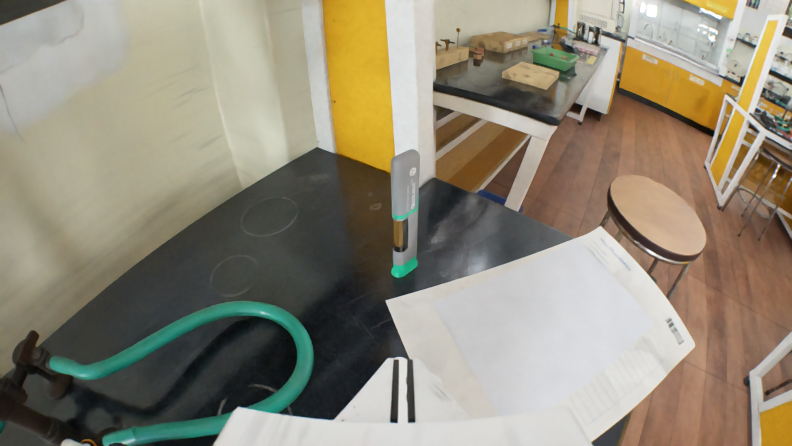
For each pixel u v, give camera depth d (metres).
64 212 0.406
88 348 0.247
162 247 0.377
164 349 0.264
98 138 0.427
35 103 0.291
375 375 0.101
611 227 1.566
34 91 0.282
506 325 0.289
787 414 0.433
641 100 3.439
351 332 0.292
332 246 0.376
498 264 0.348
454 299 0.315
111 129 0.445
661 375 0.223
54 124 0.337
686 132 2.826
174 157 0.592
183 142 0.596
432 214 0.414
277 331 0.291
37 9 0.132
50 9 0.245
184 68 0.523
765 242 1.343
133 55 0.419
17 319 0.338
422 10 0.323
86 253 0.471
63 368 0.171
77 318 0.275
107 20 0.340
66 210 0.409
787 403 0.454
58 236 0.404
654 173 2.017
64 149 0.371
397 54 0.359
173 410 0.217
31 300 0.365
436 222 0.403
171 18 0.444
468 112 0.802
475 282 0.331
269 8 0.391
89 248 0.475
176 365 0.253
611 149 2.273
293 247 0.376
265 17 0.396
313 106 0.507
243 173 0.727
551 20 2.216
